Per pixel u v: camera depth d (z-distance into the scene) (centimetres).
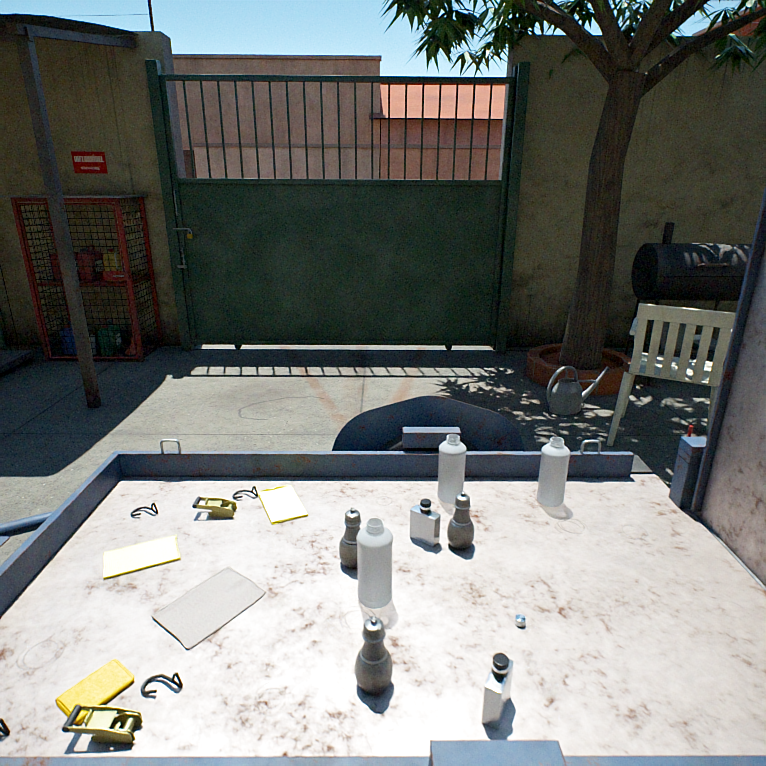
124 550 151.0
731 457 154.0
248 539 157.3
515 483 187.4
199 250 443.3
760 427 142.3
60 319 473.8
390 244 442.6
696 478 169.6
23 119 419.8
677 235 452.7
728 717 105.6
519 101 398.1
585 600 135.0
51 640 122.4
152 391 377.5
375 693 109.1
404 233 439.7
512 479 190.0
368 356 456.4
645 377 411.2
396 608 132.1
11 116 419.1
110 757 88.6
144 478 189.2
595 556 151.0
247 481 187.7
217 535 159.0
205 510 171.0
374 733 102.2
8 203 440.8
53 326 447.0
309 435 313.6
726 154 431.5
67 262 317.6
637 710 106.9
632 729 103.2
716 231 451.7
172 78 399.2
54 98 415.0
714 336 482.7
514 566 146.9
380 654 107.5
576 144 428.3
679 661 117.9
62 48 403.7
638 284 397.7
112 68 408.4
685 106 419.6
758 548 142.8
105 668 113.9
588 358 389.4
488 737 101.5
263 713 105.9
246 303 458.5
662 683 112.7
